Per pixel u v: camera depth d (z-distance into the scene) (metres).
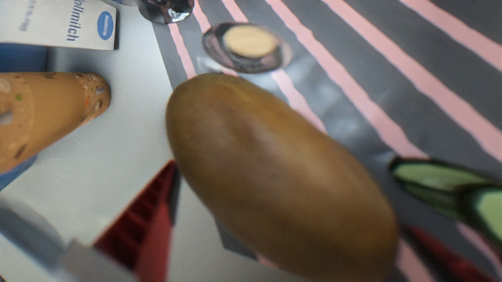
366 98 0.101
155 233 0.067
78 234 0.147
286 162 0.068
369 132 0.096
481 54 0.089
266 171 0.069
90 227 0.145
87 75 0.186
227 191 0.074
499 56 0.086
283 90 0.120
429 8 0.103
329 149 0.070
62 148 0.190
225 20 0.160
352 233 0.057
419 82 0.095
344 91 0.106
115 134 0.167
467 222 0.073
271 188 0.067
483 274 0.051
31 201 0.182
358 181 0.065
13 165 0.095
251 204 0.068
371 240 0.056
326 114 0.106
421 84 0.094
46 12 0.126
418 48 0.099
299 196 0.063
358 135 0.097
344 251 0.056
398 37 0.105
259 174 0.070
